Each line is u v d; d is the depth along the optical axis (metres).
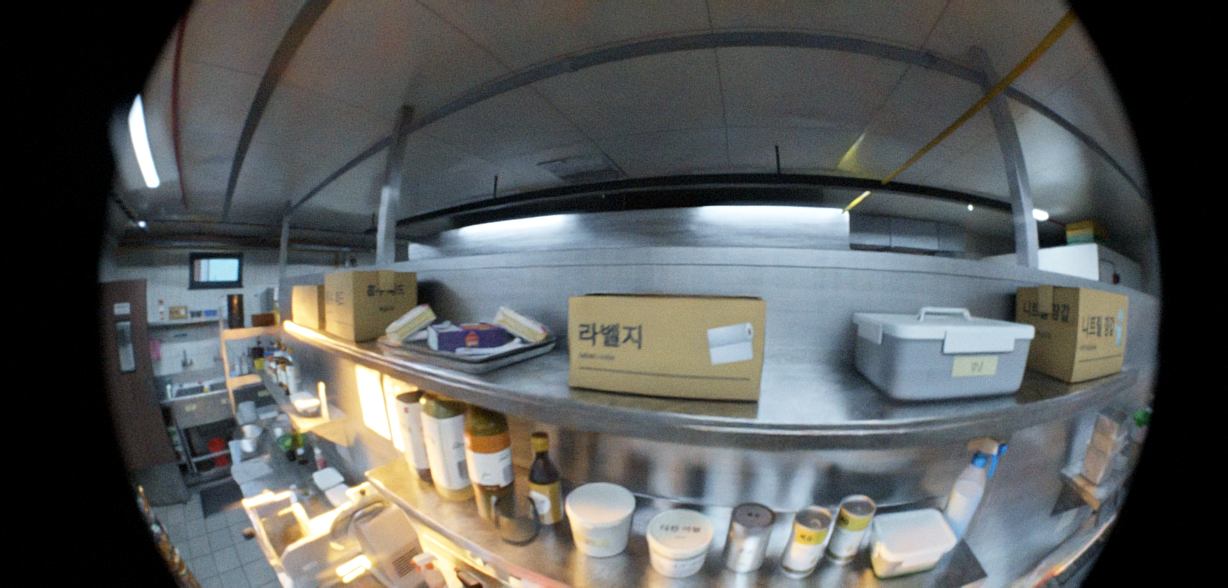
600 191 1.566
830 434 0.274
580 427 0.359
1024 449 0.315
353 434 1.059
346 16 0.356
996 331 0.222
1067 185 0.482
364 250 3.470
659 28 0.640
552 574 0.408
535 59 0.758
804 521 0.390
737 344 0.351
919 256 0.438
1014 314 0.352
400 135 0.875
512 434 0.726
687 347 0.365
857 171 1.424
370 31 0.450
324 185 1.143
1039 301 0.257
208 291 1.493
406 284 0.721
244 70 0.269
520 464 0.725
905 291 0.454
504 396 0.392
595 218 2.303
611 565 0.441
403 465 0.659
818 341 0.513
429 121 0.832
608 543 0.456
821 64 0.675
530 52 0.722
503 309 0.588
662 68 0.825
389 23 0.453
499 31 0.609
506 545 0.464
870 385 0.370
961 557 0.239
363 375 0.958
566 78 0.875
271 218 1.717
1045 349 0.233
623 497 0.518
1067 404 0.133
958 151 0.856
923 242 2.069
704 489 0.586
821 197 2.003
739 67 0.779
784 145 1.290
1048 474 0.249
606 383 0.395
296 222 1.896
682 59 0.772
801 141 1.219
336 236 3.087
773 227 1.929
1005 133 0.325
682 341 0.367
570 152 1.511
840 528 0.386
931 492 0.421
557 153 1.516
